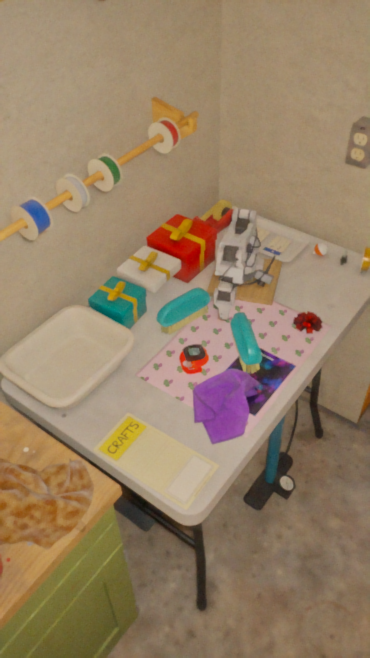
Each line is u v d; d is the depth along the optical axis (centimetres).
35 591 103.1
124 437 119.0
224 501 188.7
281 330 140.2
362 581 169.8
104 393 127.7
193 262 151.1
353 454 200.2
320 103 144.1
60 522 104.1
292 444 203.6
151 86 136.0
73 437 119.6
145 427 120.7
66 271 138.7
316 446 202.8
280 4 135.9
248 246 125.8
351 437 205.1
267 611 164.5
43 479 109.1
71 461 111.5
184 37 138.4
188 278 152.6
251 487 190.5
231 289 121.8
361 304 146.2
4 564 99.2
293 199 166.4
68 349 137.0
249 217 129.6
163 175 154.6
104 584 129.5
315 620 162.6
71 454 114.3
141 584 170.6
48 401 117.1
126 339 129.8
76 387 128.6
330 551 176.3
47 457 114.0
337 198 157.1
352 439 204.5
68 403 117.4
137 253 149.6
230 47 150.4
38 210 106.6
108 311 137.4
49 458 113.8
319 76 140.2
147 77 133.6
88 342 138.4
